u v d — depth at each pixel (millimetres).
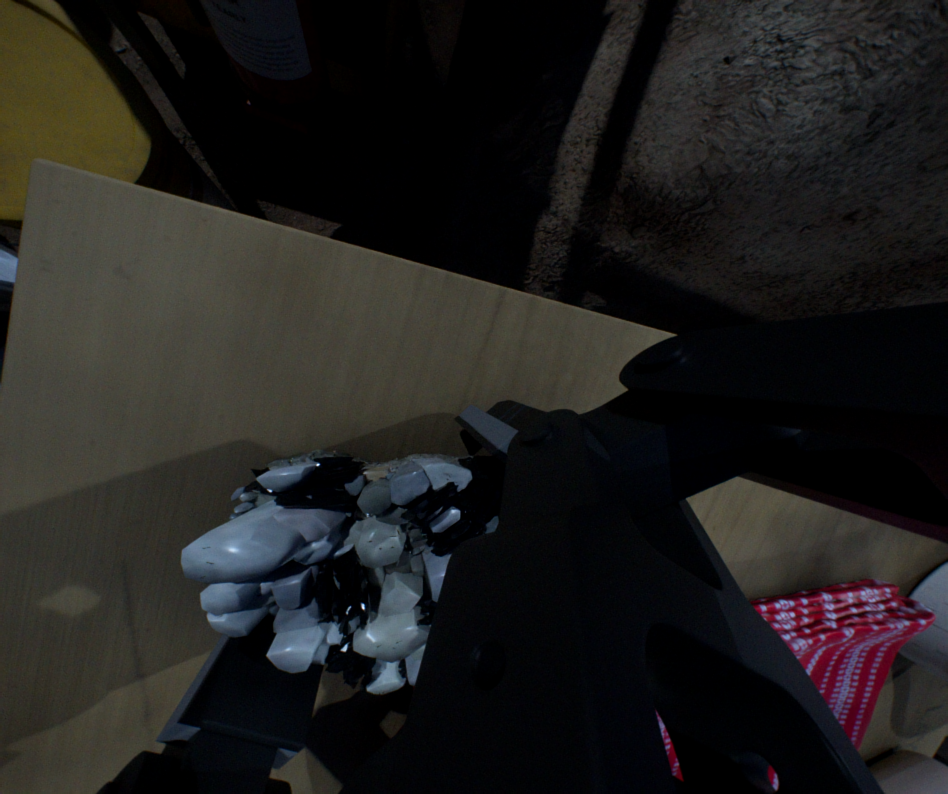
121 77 362
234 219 70
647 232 530
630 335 100
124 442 74
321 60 464
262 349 77
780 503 133
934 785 183
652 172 465
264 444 81
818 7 354
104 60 356
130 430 74
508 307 89
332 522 63
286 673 65
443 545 73
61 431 71
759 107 385
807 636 126
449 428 92
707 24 424
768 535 135
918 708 207
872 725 197
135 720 88
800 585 148
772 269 563
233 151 689
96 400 71
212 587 58
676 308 690
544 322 92
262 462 82
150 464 76
